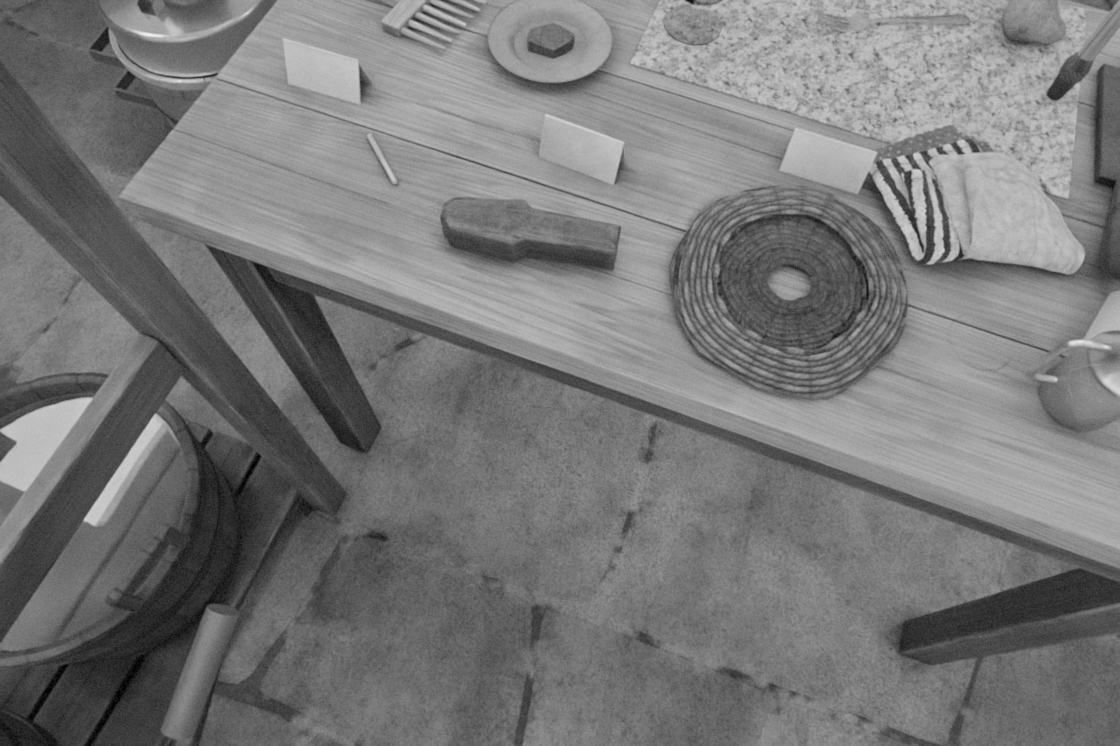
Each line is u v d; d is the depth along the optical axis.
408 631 1.308
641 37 0.883
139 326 0.753
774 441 0.702
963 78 0.877
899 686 1.304
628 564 1.376
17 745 0.997
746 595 1.360
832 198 0.779
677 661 1.306
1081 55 0.815
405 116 0.814
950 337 0.727
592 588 1.355
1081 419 0.667
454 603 1.331
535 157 0.798
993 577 1.395
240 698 1.252
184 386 1.483
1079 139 0.847
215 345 0.842
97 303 1.553
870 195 0.798
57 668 1.169
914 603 1.366
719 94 0.850
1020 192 0.752
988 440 0.682
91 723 1.137
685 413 0.718
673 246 0.757
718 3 0.912
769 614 1.348
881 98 0.857
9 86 0.511
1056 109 0.863
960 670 1.321
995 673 1.322
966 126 0.845
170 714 0.771
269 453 1.082
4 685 1.154
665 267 0.746
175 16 1.379
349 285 0.739
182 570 1.036
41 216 0.584
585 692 1.277
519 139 0.808
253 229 0.743
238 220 0.747
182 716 0.768
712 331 0.700
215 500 1.118
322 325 1.075
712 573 1.375
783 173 0.805
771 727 1.271
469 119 0.817
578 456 1.460
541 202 0.773
